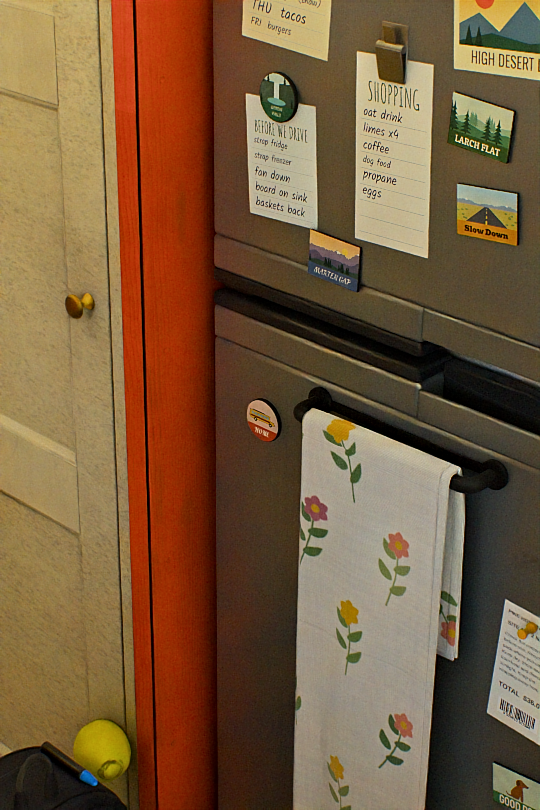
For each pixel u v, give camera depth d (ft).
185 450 6.077
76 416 6.245
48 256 6.086
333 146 5.129
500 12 4.494
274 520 5.963
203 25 5.428
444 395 5.313
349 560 5.428
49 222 6.010
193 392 6.003
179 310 5.800
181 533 6.221
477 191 4.744
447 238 4.906
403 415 5.300
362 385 5.387
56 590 6.838
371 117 4.969
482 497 5.151
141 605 6.294
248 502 6.042
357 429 5.266
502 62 4.543
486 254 4.815
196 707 6.663
